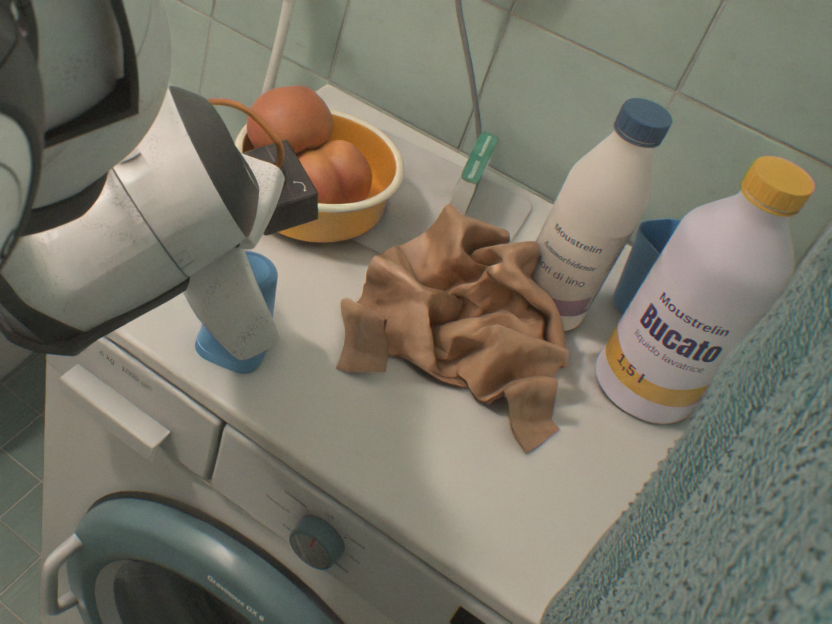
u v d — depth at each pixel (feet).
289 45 4.452
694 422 1.370
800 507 0.720
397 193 3.683
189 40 4.810
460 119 4.097
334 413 2.888
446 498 2.727
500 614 2.557
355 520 2.730
